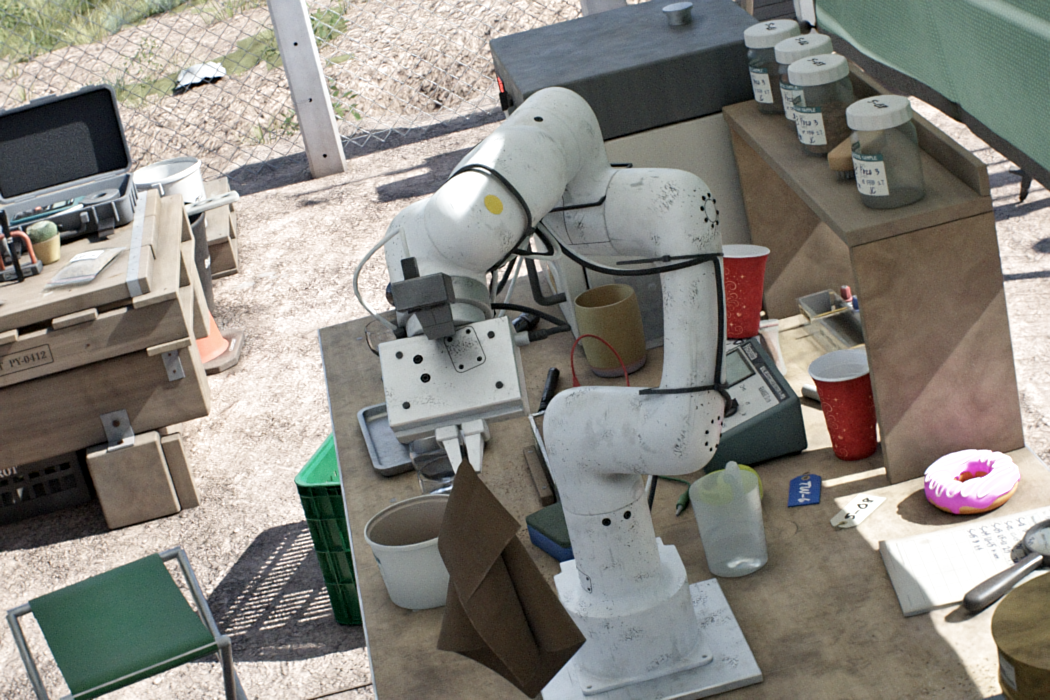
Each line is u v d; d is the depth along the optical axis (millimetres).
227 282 6055
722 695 1946
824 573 2115
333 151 6833
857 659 1949
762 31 2556
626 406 1887
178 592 3232
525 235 1692
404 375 1669
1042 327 4509
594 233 1885
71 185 4987
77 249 4730
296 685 3781
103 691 2982
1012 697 1500
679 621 1979
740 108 2640
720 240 1874
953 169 2233
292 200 6689
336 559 3903
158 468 4556
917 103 6210
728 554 2138
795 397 2353
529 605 1665
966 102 2433
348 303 5649
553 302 2791
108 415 4541
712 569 2163
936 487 2165
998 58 2212
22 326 4419
